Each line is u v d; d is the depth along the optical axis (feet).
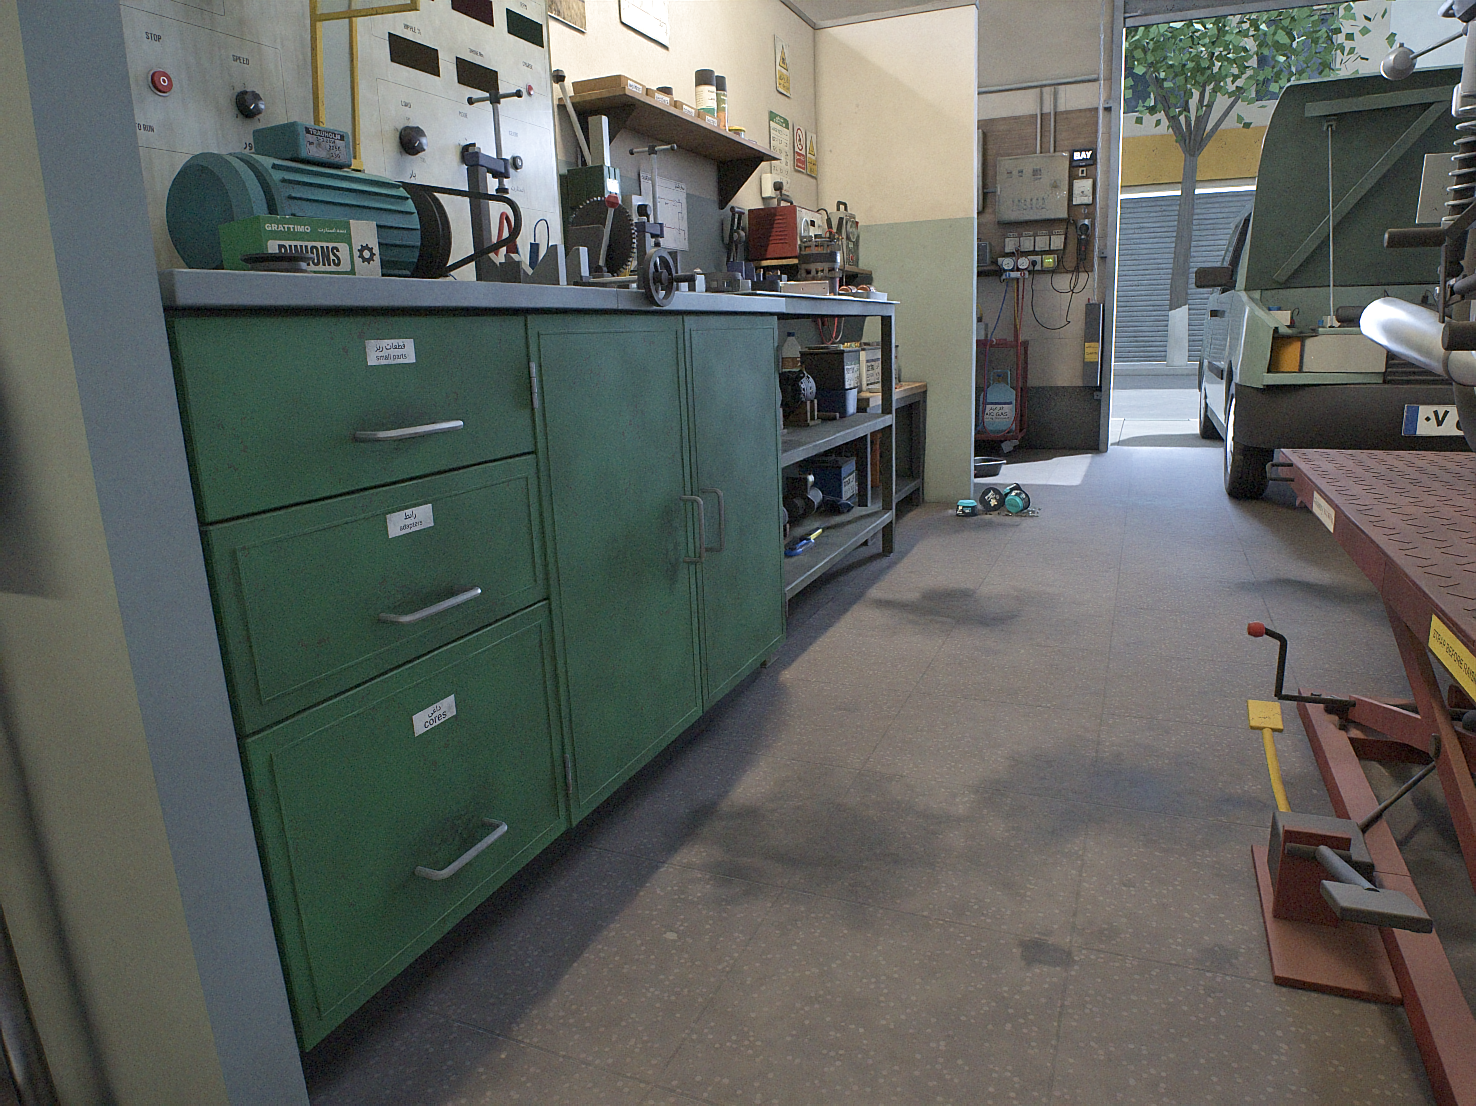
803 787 5.405
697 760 5.805
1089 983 3.668
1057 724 6.106
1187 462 17.108
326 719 3.027
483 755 3.793
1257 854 4.428
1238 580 9.268
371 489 3.185
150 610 2.375
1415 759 5.301
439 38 5.615
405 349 3.258
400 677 3.332
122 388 2.271
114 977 2.754
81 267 2.156
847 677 7.101
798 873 4.537
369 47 5.114
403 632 3.334
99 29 2.144
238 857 2.658
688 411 5.311
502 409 3.780
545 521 4.091
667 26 9.240
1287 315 13.363
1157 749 5.678
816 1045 3.413
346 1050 3.450
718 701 6.477
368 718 3.199
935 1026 3.481
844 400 10.235
